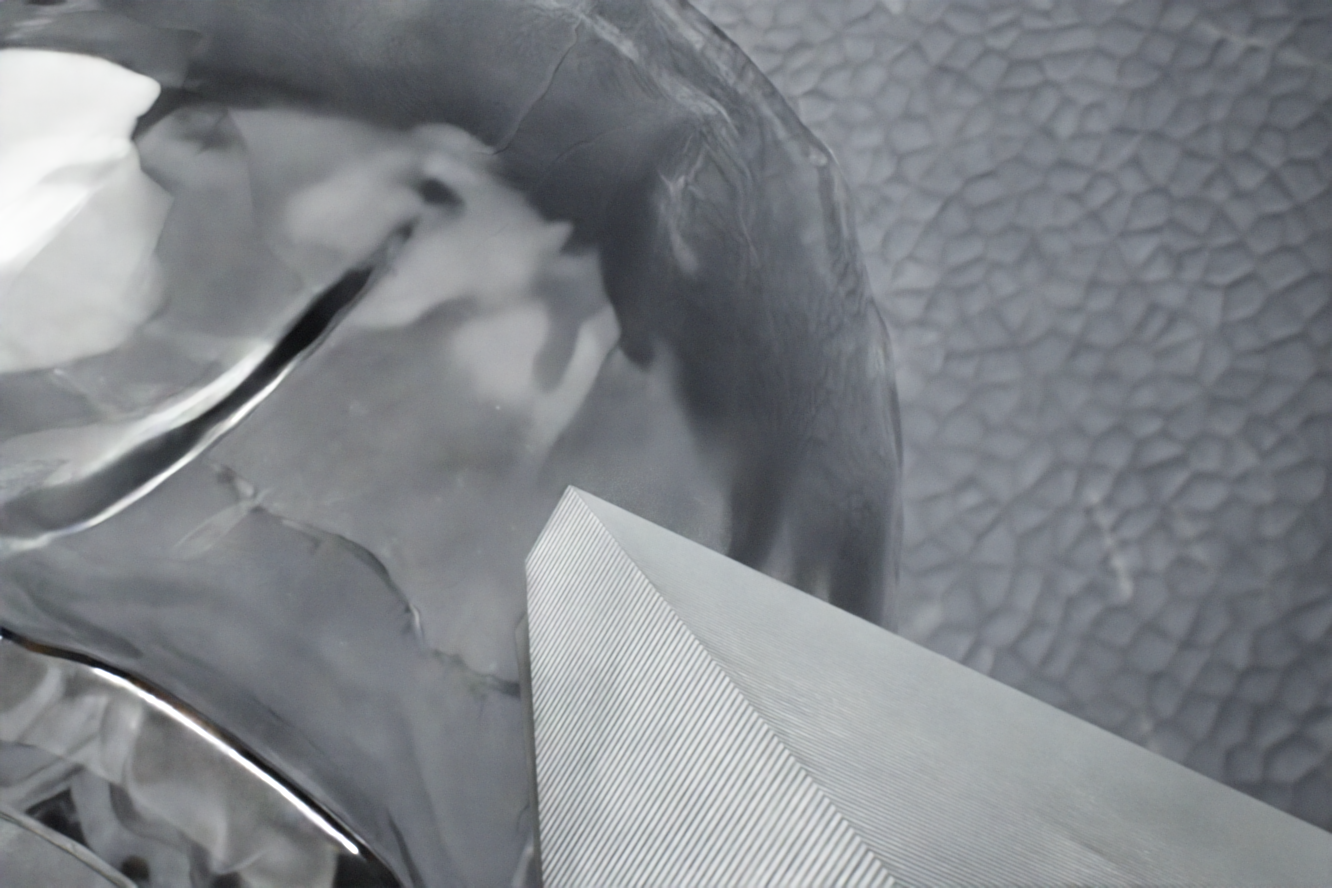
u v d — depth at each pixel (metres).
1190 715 0.280
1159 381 0.297
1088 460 0.297
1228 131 0.306
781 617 0.071
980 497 0.302
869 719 0.061
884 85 0.331
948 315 0.313
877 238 0.322
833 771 0.053
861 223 0.324
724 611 0.067
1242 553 0.285
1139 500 0.293
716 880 0.054
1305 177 0.300
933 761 0.060
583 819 0.063
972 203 0.318
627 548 0.070
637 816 0.059
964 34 0.329
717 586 0.071
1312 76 0.304
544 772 0.067
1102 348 0.302
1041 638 0.291
